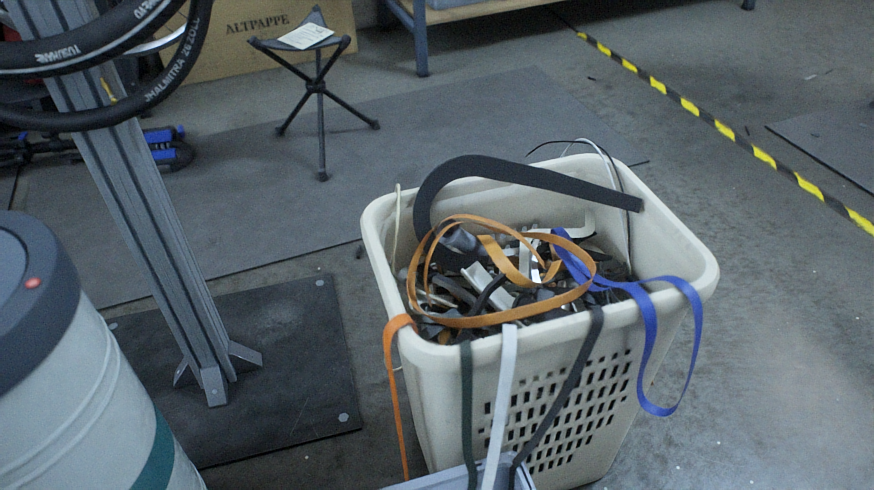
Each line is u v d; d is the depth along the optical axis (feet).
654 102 7.475
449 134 7.033
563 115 7.265
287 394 4.394
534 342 2.380
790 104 7.320
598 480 3.853
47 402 2.115
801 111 7.187
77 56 2.598
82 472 2.350
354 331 4.865
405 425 4.204
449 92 7.811
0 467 2.069
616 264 3.236
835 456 3.913
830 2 9.716
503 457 2.833
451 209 3.210
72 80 2.814
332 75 8.368
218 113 7.672
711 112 7.244
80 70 2.672
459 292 3.005
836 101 7.335
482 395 2.650
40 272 2.099
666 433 4.084
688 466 3.901
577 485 3.774
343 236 5.720
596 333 2.426
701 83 7.803
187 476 3.157
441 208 3.186
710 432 4.077
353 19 8.586
